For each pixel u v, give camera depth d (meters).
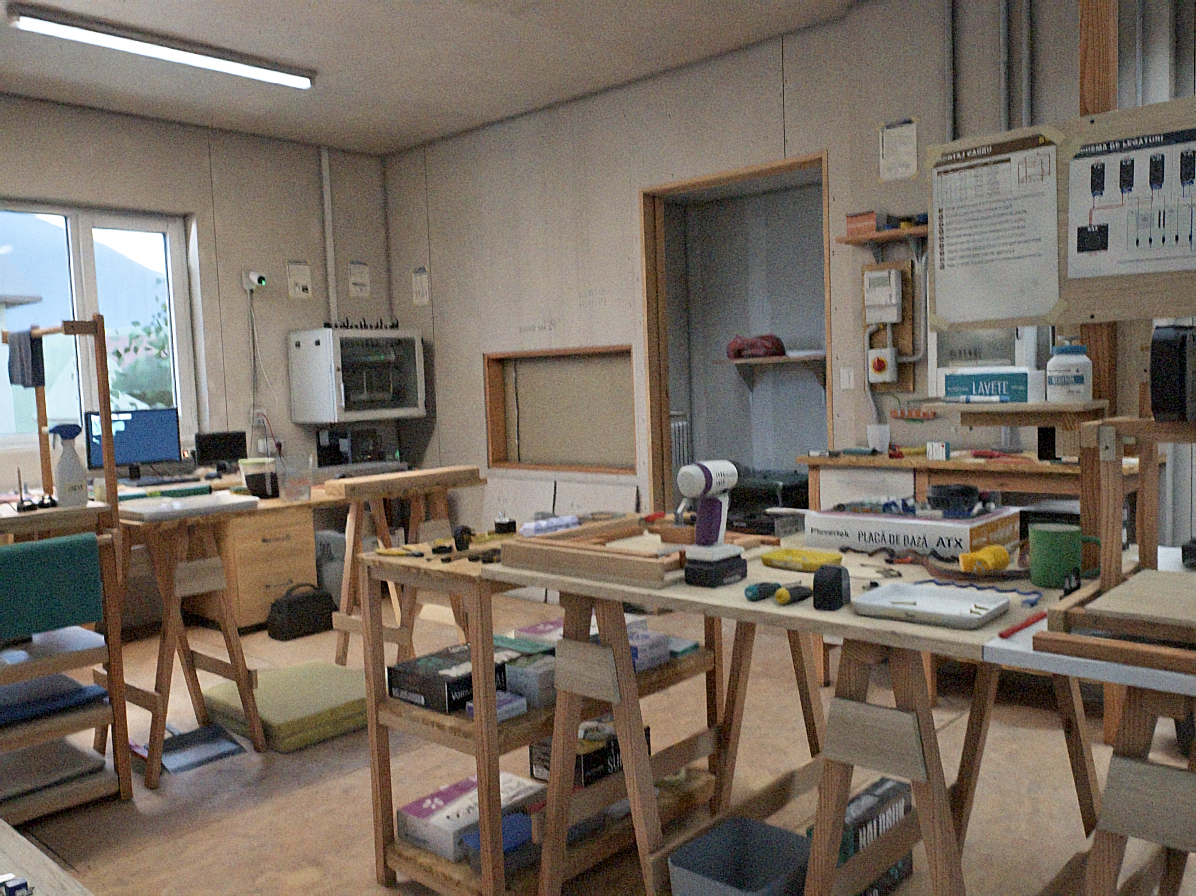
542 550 1.884
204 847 2.545
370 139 5.573
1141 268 1.549
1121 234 1.564
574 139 4.930
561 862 2.062
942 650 1.331
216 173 5.221
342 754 3.152
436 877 2.180
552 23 3.862
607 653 1.852
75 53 3.995
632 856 2.411
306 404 5.463
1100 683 3.044
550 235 5.096
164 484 4.501
